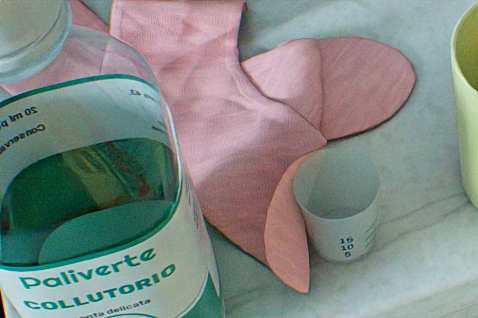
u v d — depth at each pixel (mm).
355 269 461
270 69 506
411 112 509
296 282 436
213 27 516
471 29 435
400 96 511
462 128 437
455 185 487
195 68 515
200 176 476
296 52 505
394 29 539
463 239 471
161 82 509
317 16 543
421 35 537
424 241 470
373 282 458
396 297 454
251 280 457
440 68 525
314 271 460
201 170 479
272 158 474
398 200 481
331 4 548
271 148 474
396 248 467
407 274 460
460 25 423
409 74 519
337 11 545
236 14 514
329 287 456
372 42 530
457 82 414
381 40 535
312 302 452
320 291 455
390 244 468
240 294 453
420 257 465
